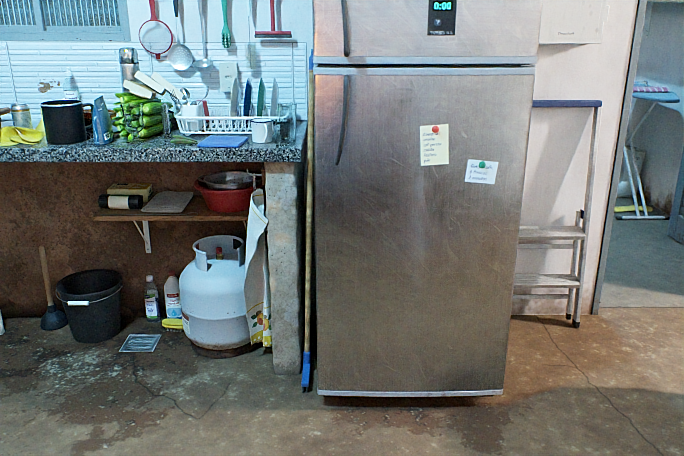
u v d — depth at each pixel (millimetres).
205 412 2401
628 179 4907
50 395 2503
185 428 2312
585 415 2388
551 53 2718
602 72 2747
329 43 1961
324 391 2391
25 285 3066
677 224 4072
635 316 3129
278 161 2298
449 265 2210
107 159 2291
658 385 2574
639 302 3272
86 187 2902
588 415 2388
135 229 2972
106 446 2220
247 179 2796
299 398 2486
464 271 2219
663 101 4104
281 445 2225
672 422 2351
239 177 2816
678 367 2699
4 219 2949
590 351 2819
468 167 2091
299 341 2610
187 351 2814
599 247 3025
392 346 2317
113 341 2895
